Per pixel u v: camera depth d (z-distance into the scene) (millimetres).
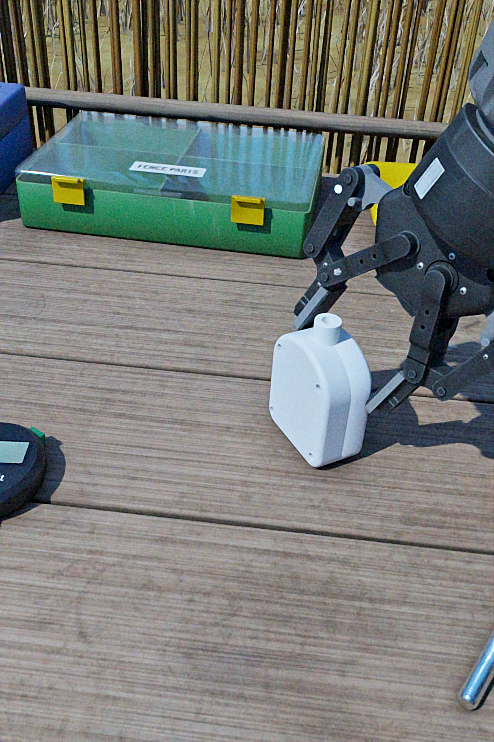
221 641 359
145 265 666
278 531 418
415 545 420
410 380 414
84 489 438
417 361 407
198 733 322
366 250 402
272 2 813
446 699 340
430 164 354
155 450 468
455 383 396
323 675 347
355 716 332
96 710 329
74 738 318
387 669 351
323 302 442
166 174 759
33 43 868
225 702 334
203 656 353
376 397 433
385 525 425
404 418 505
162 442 474
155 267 664
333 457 454
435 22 804
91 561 395
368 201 407
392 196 390
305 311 449
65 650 352
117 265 664
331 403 425
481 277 371
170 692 337
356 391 431
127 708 330
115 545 405
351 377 428
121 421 489
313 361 425
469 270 374
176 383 526
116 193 678
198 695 336
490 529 427
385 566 401
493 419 509
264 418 499
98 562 395
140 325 585
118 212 689
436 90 843
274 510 431
